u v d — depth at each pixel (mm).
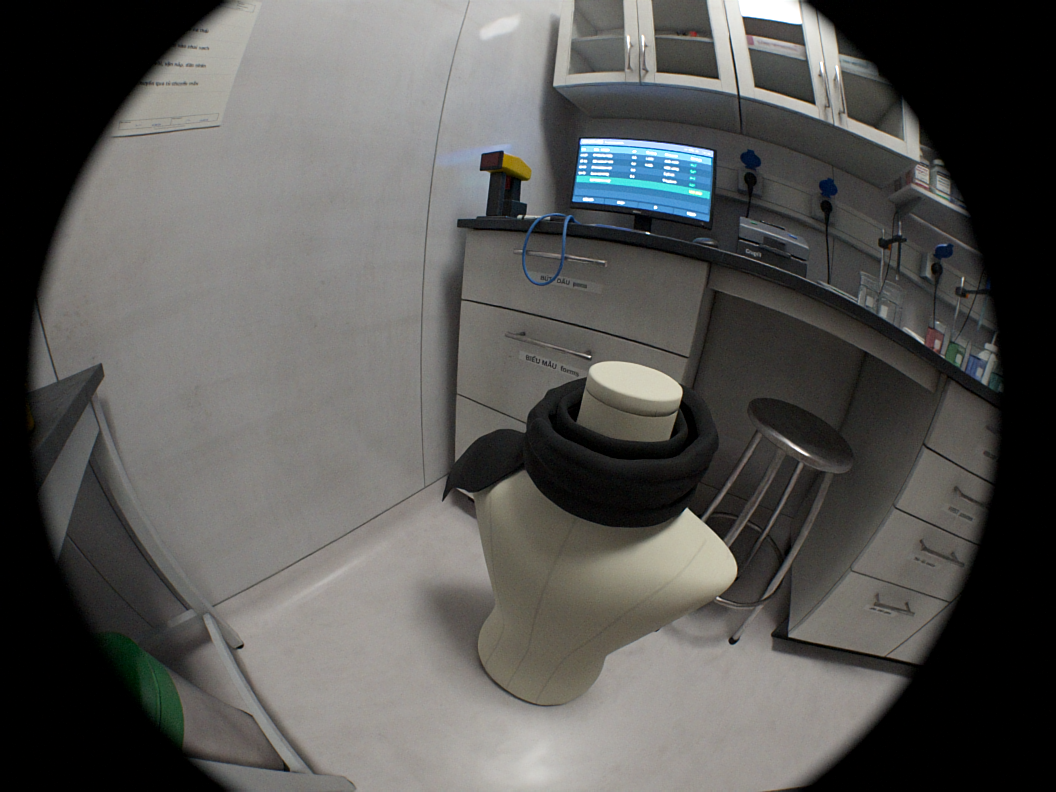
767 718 330
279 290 502
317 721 353
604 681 577
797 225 712
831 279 691
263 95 265
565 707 512
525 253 643
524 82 745
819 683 346
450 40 477
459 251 854
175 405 365
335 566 789
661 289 553
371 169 551
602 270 607
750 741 287
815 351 765
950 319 320
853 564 384
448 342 944
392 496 941
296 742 272
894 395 411
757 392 933
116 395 238
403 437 912
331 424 701
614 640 336
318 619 628
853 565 382
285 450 610
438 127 624
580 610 331
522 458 410
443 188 725
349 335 674
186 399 386
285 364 563
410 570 857
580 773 330
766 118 500
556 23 669
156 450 333
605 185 886
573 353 649
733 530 576
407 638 653
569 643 374
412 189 657
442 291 858
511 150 849
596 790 278
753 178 664
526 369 779
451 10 403
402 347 812
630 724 447
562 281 662
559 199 1145
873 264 543
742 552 956
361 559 850
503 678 519
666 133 863
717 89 488
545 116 894
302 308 558
